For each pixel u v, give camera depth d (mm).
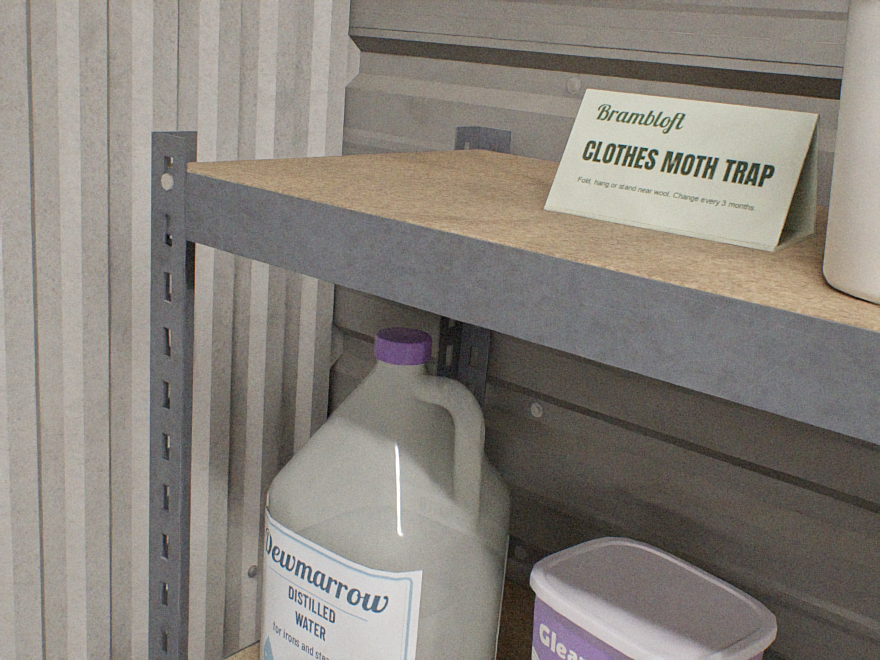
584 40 867
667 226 572
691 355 446
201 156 931
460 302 524
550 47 891
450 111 972
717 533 862
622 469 918
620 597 678
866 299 436
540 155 915
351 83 1055
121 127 864
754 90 801
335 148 1045
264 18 949
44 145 815
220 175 640
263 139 979
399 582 673
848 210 435
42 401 867
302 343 1089
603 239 533
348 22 1018
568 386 934
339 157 780
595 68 880
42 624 908
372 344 1114
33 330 831
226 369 1001
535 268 491
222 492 1036
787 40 760
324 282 1079
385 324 1070
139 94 865
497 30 922
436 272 531
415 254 538
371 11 1014
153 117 871
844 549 800
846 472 784
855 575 792
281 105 977
